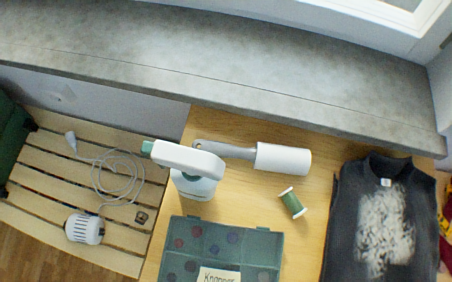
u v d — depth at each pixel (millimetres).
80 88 711
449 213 502
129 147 875
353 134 457
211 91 496
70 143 855
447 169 575
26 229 757
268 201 484
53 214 781
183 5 592
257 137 539
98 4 609
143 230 784
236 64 521
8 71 736
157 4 600
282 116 472
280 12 509
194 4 581
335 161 511
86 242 687
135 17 584
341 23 484
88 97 755
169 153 301
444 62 448
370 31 474
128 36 559
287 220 467
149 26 570
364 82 500
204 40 549
